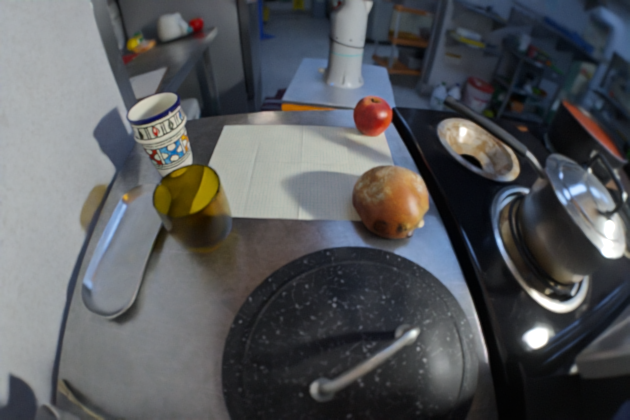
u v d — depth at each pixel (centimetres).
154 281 27.5
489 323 24.6
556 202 22.2
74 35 23.9
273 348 21.4
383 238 31.6
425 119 49.5
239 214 33.8
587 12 110.8
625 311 11.3
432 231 32.1
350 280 25.7
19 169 18.5
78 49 25.8
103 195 37.3
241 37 121.3
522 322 23.2
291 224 32.9
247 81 142.6
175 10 101.1
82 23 24.7
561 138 41.6
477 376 19.4
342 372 19.2
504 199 36.5
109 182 39.1
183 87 139.3
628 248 28.9
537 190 26.8
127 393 19.0
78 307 24.2
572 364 12.5
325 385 16.4
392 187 28.8
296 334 21.8
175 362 22.0
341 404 17.6
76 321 23.1
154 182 37.7
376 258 28.4
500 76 204.0
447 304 24.6
